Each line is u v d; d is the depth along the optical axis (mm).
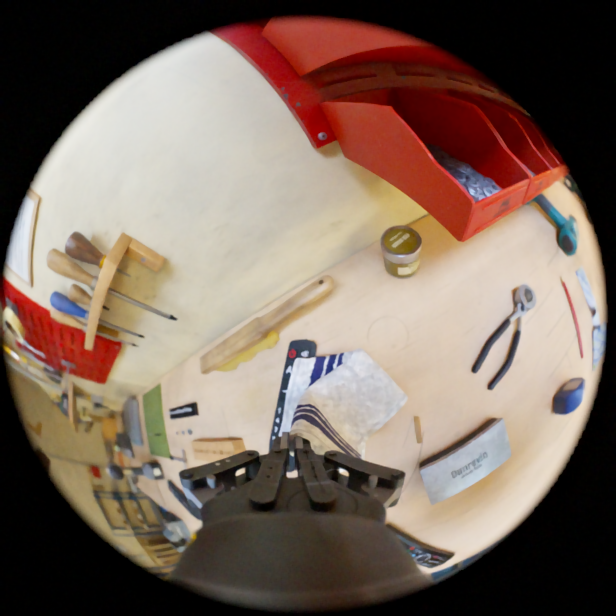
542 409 78
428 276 253
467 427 154
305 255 307
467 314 206
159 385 510
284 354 327
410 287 263
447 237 253
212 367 310
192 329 374
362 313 287
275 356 334
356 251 334
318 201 226
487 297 194
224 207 192
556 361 83
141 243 176
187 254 226
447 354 206
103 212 110
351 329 287
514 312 154
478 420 148
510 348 150
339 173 194
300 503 55
